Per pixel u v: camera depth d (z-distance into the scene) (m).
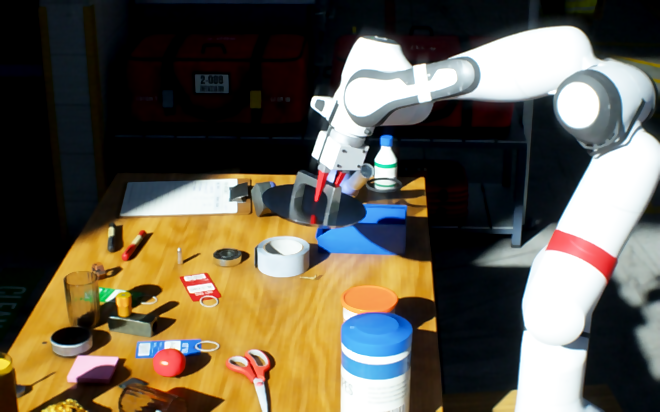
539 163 5.388
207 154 5.032
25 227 4.593
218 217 2.649
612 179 1.678
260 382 1.948
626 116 1.656
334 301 2.253
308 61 4.510
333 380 1.974
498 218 4.551
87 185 4.426
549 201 4.947
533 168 5.326
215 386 1.957
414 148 5.591
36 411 1.880
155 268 2.396
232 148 5.014
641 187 1.673
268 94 4.328
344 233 2.442
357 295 2.074
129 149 4.860
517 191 4.404
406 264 2.408
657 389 3.498
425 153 5.523
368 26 7.953
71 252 2.471
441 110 4.281
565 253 1.722
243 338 2.115
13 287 4.191
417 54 4.324
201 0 4.749
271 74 4.294
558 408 1.850
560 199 4.967
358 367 1.731
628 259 4.388
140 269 2.391
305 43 4.540
